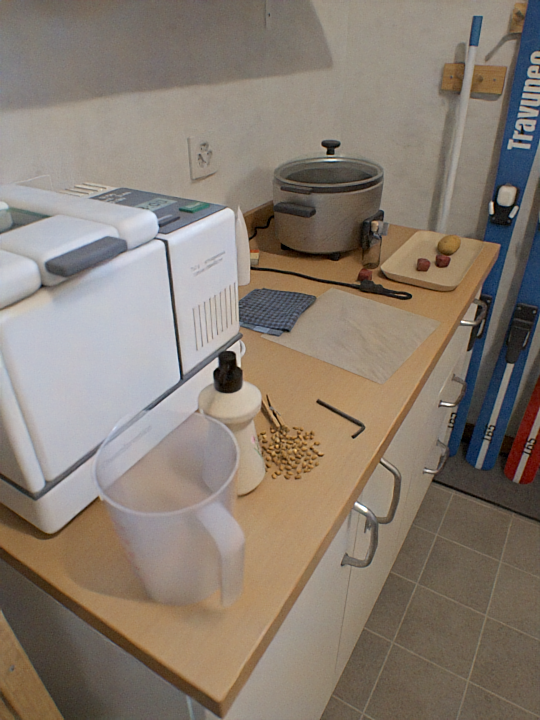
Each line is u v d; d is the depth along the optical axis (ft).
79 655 1.883
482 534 5.246
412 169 5.240
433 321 3.033
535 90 4.223
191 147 3.446
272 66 4.025
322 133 5.089
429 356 2.716
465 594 4.678
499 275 5.000
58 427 1.579
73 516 1.758
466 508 5.538
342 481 1.971
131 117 2.962
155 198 2.181
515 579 4.798
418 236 4.148
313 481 1.971
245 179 4.161
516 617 4.475
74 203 1.776
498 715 3.799
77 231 1.529
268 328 2.942
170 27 3.007
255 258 3.681
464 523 5.368
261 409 2.341
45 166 2.574
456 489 5.722
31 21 2.279
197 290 2.011
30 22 2.276
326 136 5.183
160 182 3.330
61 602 1.641
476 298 4.264
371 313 3.115
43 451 1.555
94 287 1.547
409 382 2.518
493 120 4.636
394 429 2.305
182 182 3.514
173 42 3.064
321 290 3.388
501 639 4.309
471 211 5.131
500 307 5.440
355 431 2.215
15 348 1.364
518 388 5.391
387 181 5.437
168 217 1.919
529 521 5.377
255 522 1.807
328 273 3.621
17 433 1.450
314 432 2.189
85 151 2.758
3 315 1.317
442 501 5.625
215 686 1.342
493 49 4.365
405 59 4.774
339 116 5.309
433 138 4.988
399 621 4.467
